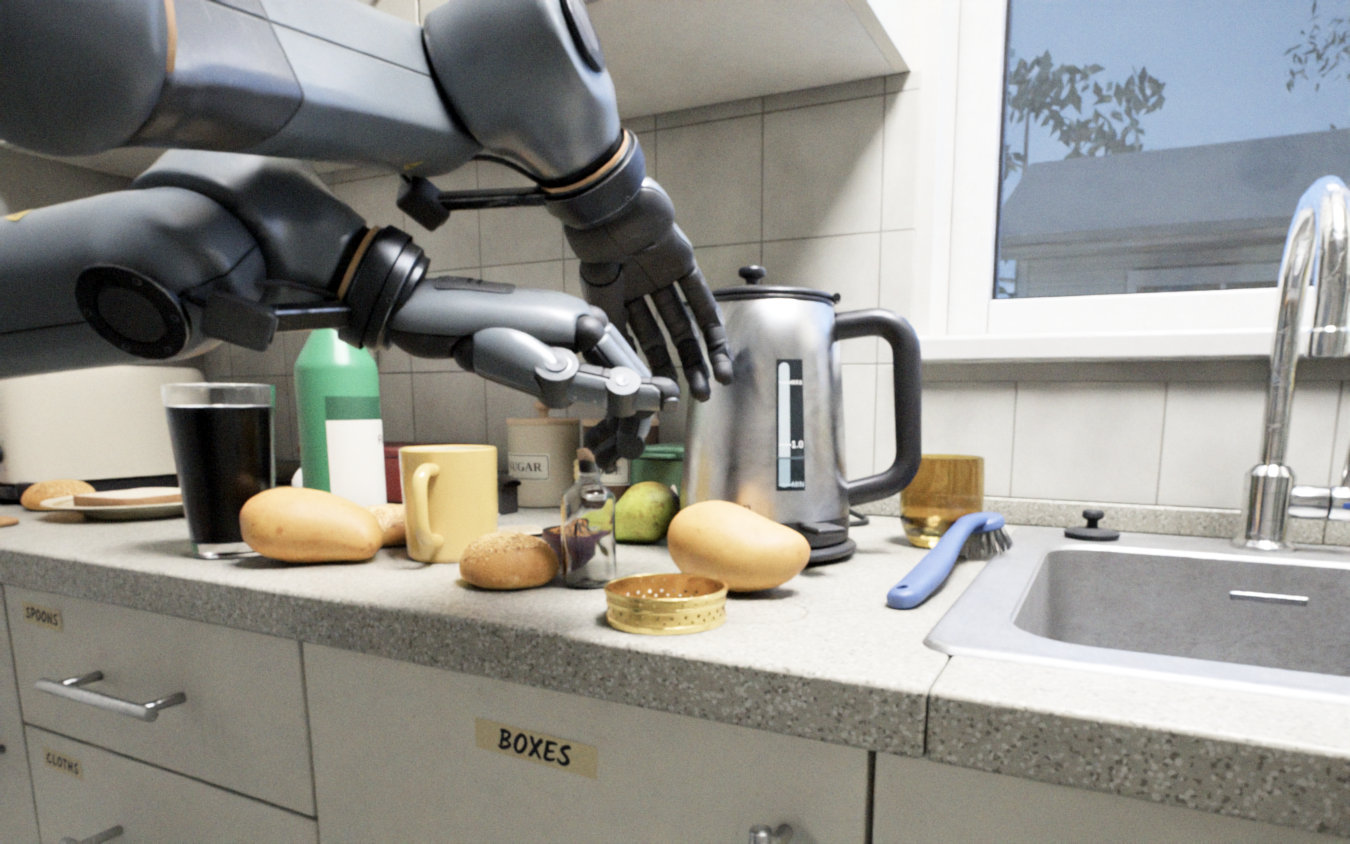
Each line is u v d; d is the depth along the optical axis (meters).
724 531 0.569
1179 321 0.917
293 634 0.597
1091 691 0.390
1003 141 0.994
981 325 1.010
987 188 0.983
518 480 1.008
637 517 0.768
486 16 0.387
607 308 0.545
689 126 1.030
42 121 0.215
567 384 0.415
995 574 0.643
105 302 0.330
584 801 0.527
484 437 1.249
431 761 0.584
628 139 0.462
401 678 0.585
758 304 0.658
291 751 0.654
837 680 0.415
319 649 0.620
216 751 0.700
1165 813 0.376
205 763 0.711
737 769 0.473
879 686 0.405
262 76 0.272
